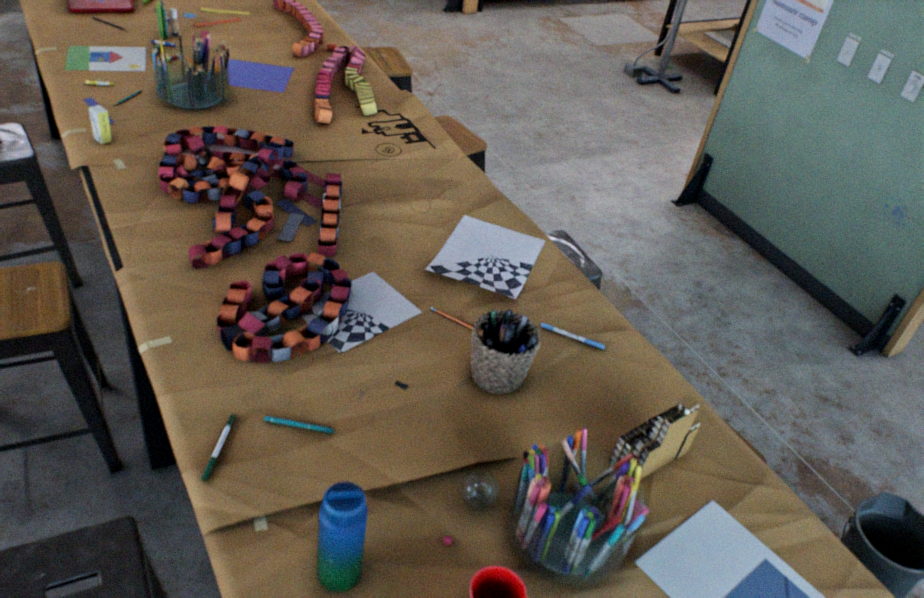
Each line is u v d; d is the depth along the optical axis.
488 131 4.996
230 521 1.608
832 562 1.748
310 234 2.408
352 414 1.884
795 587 1.683
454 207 2.631
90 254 3.558
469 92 5.390
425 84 5.389
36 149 4.135
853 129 3.702
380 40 5.854
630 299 3.864
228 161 2.552
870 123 3.622
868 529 2.851
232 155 2.591
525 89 5.554
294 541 1.604
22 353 2.327
